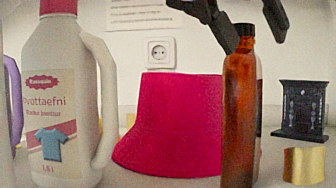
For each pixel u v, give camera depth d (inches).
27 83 13.04
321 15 27.55
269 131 26.68
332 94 27.06
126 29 29.94
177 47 29.74
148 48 29.64
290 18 28.05
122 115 30.45
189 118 17.60
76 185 13.14
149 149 17.46
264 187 13.95
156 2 29.26
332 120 27.02
